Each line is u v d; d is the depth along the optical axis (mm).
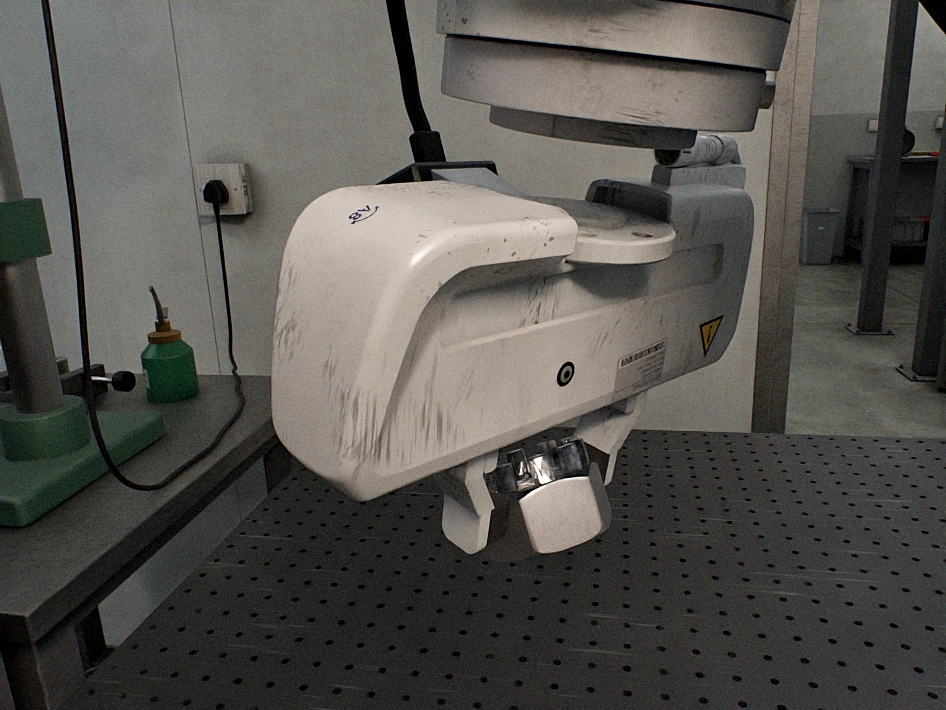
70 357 1494
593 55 181
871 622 577
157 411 1103
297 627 598
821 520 731
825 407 3043
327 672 545
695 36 177
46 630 643
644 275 254
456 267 174
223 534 1550
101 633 1436
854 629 570
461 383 202
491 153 1242
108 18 1289
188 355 1147
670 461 876
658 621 588
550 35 179
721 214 271
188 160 1336
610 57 180
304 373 189
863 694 504
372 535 735
